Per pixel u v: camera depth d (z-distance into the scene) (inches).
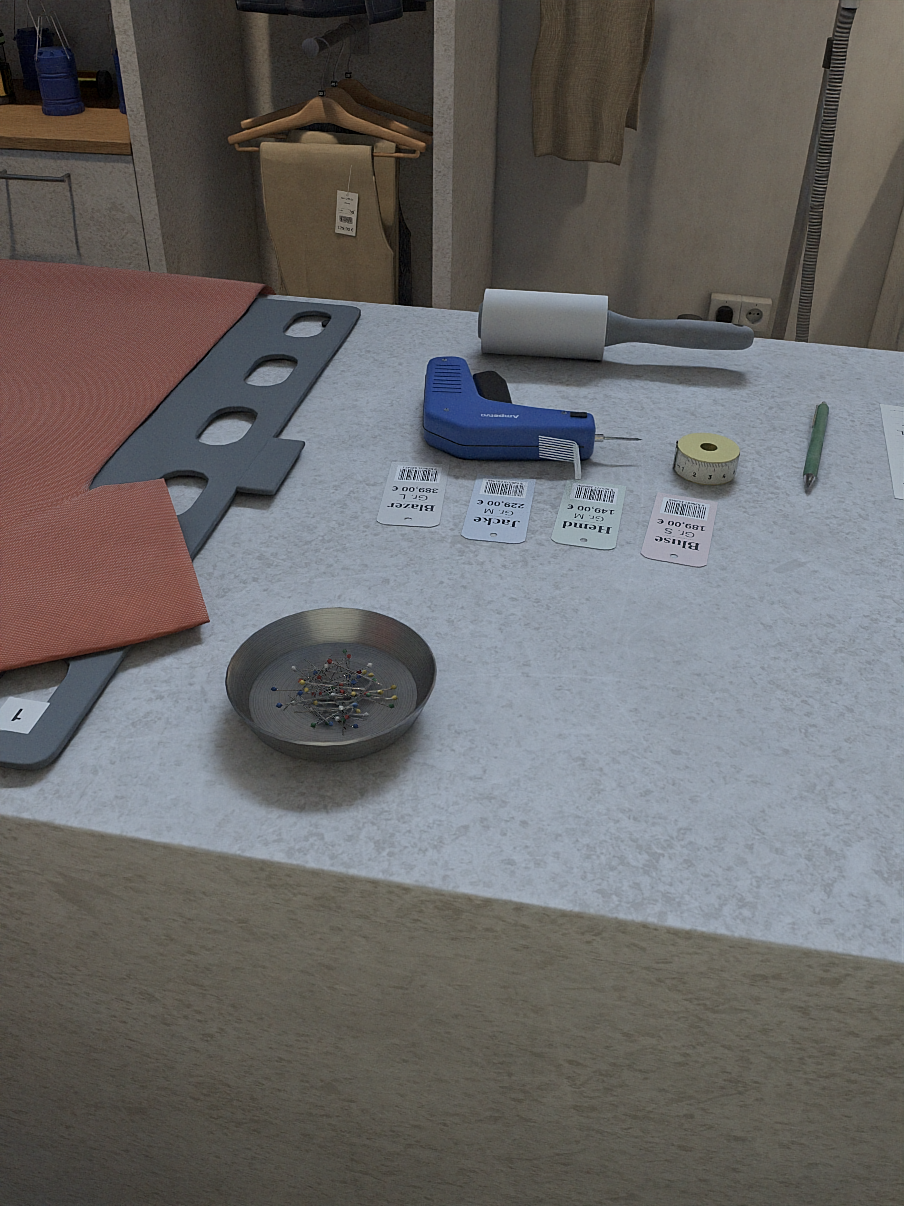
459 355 34.22
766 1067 18.67
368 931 18.42
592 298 33.03
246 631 22.45
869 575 24.56
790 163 91.27
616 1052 19.25
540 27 84.35
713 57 87.48
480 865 17.54
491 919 17.30
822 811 18.62
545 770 19.33
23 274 37.86
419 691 20.63
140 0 74.28
